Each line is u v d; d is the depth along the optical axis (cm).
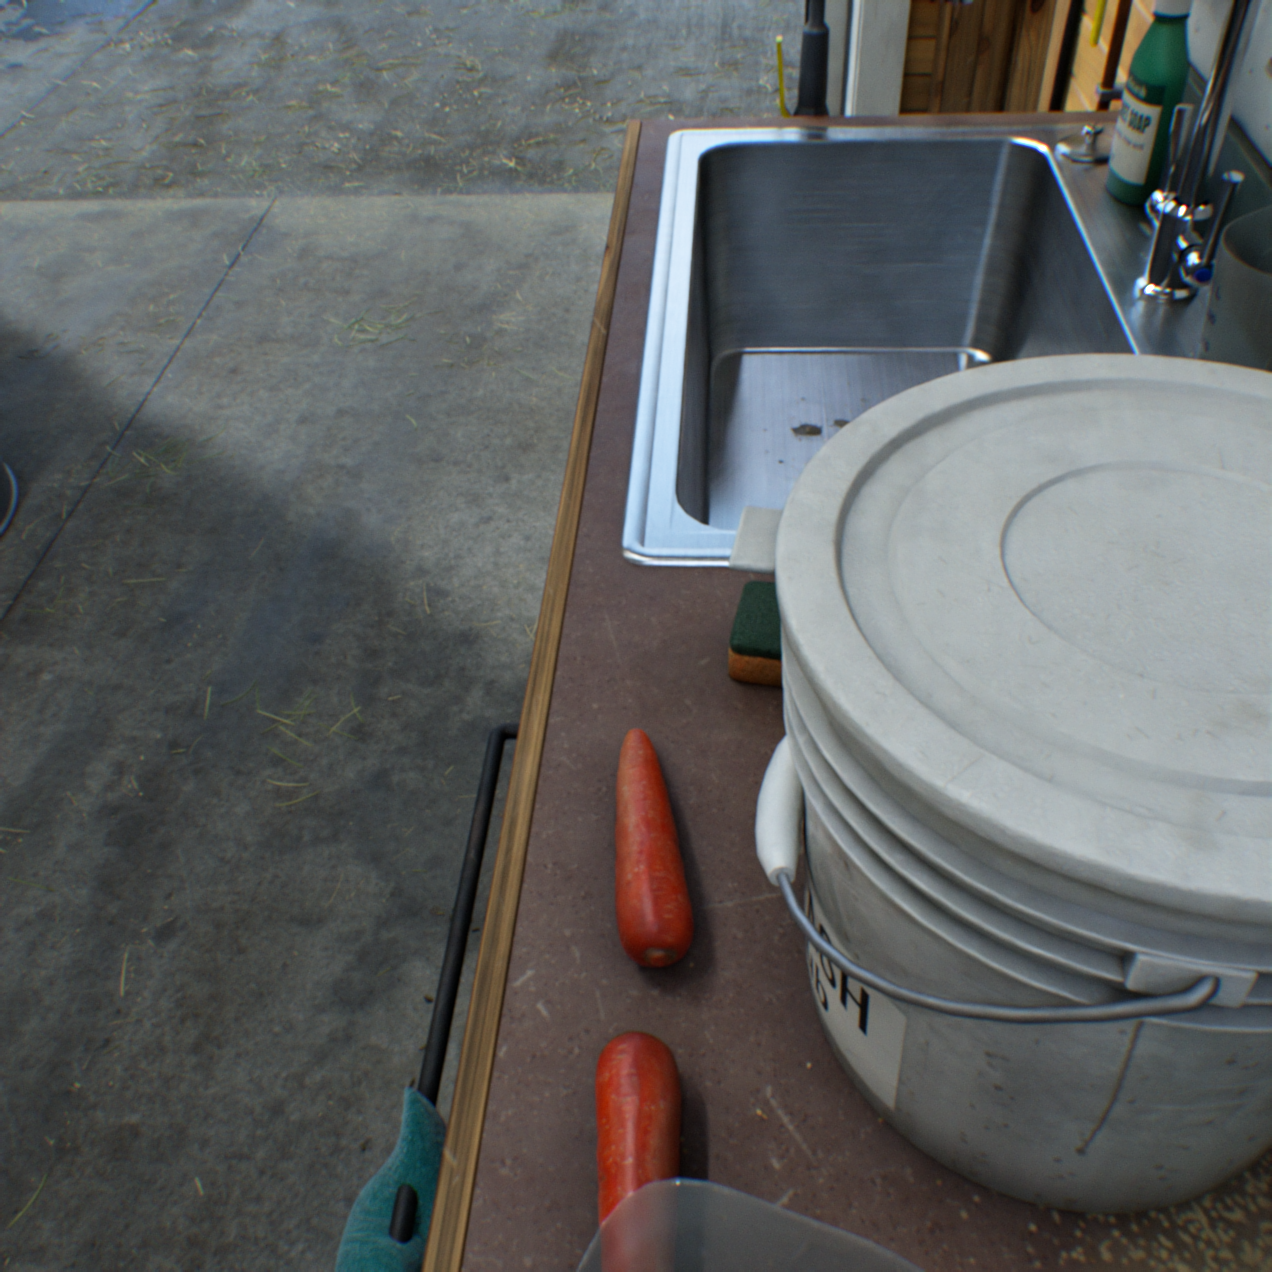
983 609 43.2
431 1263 53.8
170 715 206.1
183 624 222.8
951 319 154.5
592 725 76.7
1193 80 130.5
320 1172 148.5
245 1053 160.4
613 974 63.8
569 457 98.1
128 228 347.5
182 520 245.7
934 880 41.7
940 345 156.8
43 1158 151.3
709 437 145.0
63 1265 141.9
